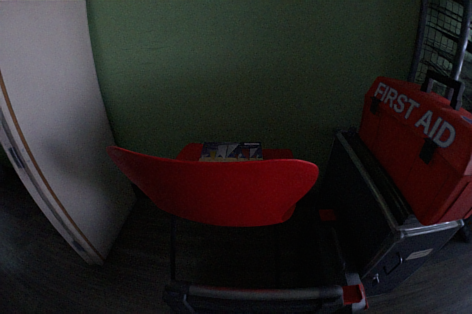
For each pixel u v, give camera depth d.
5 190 1.052
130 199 1.043
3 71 0.292
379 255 0.432
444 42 0.542
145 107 0.826
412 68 0.613
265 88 0.759
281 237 0.931
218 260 0.829
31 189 0.465
